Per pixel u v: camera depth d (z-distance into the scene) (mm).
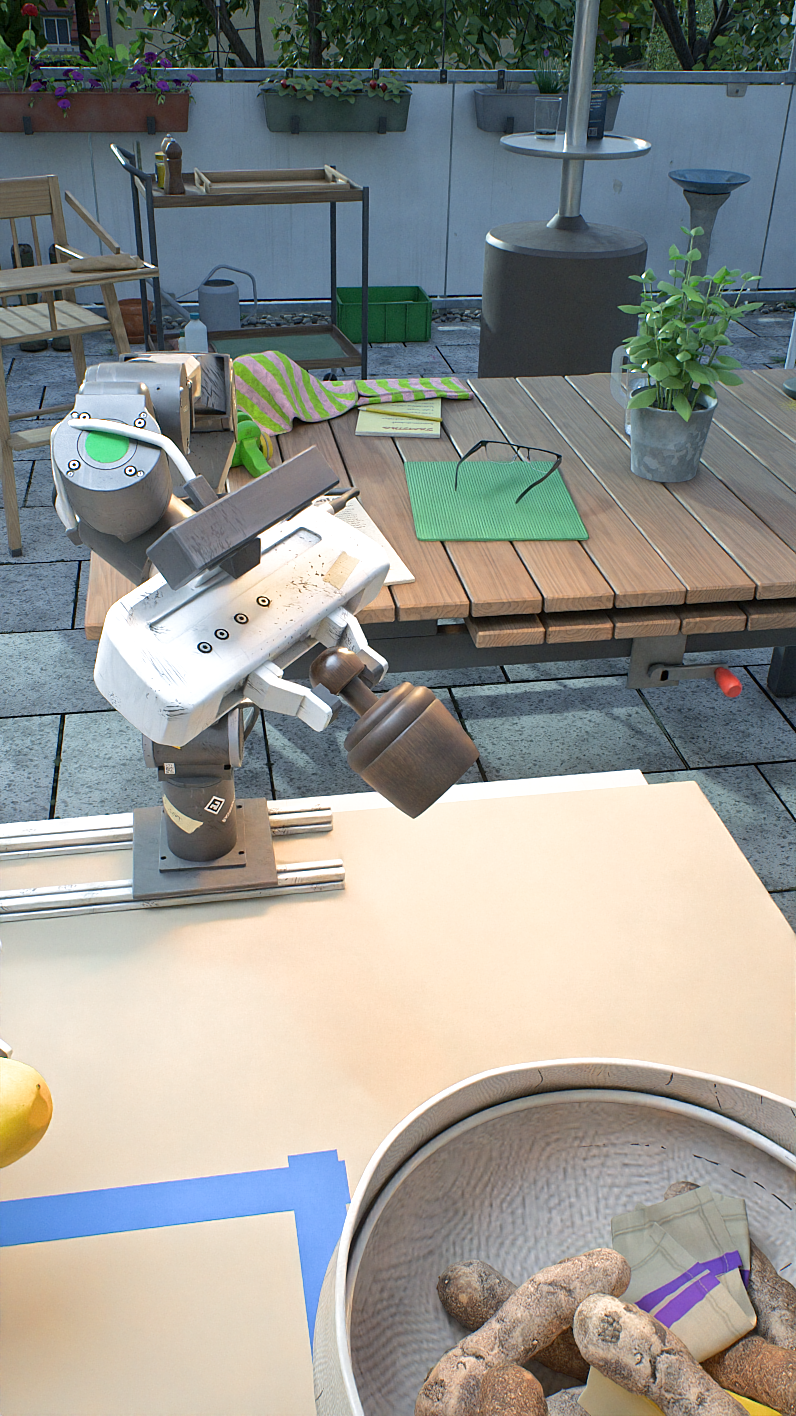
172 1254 807
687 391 1928
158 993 1005
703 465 2053
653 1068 746
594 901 1112
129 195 5217
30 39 4769
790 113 5480
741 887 1132
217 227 5342
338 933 1070
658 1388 604
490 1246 772
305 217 5379
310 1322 769
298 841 1178
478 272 5627
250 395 2162
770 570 1711
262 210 5335
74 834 1148
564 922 1087
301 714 681
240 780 2529
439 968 1036
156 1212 833
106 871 1135
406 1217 749
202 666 649
